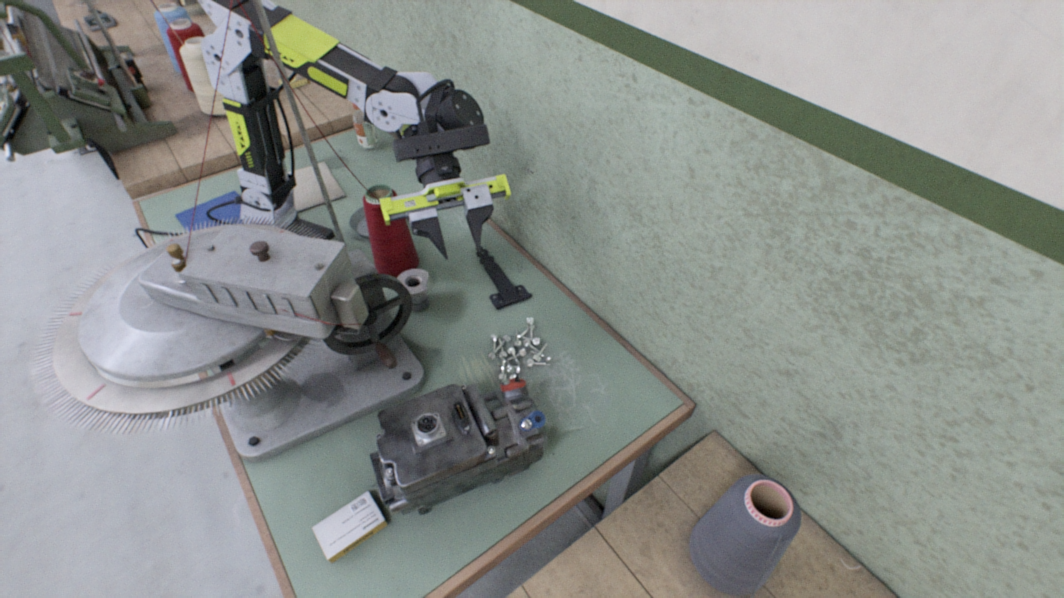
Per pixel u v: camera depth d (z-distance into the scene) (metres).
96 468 1.545
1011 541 0.504
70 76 1.191
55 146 1.115
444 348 0.892
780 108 0.498
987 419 0.471
